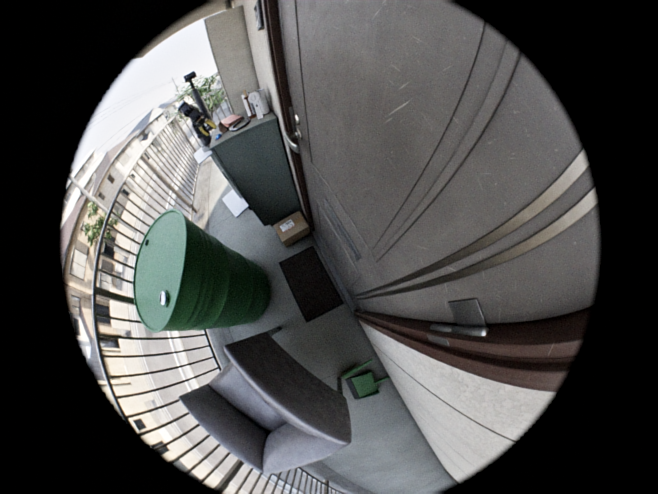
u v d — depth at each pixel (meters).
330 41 0.094
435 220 0.155
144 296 0.317
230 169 0.703
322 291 1.197
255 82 0.646
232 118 0.615
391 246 0.279
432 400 0.248
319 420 0.341
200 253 0.487
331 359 0.996
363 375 0.931
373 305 0.596
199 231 0.539
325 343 1.048
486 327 0.102
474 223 0.104
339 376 0.936
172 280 0.359
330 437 0.275
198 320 0.461
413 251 0.222
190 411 0.224
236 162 0.689
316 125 0.322
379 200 0.251
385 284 0.388
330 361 0.990
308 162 0.569
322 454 0.220
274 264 1.288
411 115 0.107
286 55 0.205
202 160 0.821
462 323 0.147
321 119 0.282
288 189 1.101
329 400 0.524
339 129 0.245
